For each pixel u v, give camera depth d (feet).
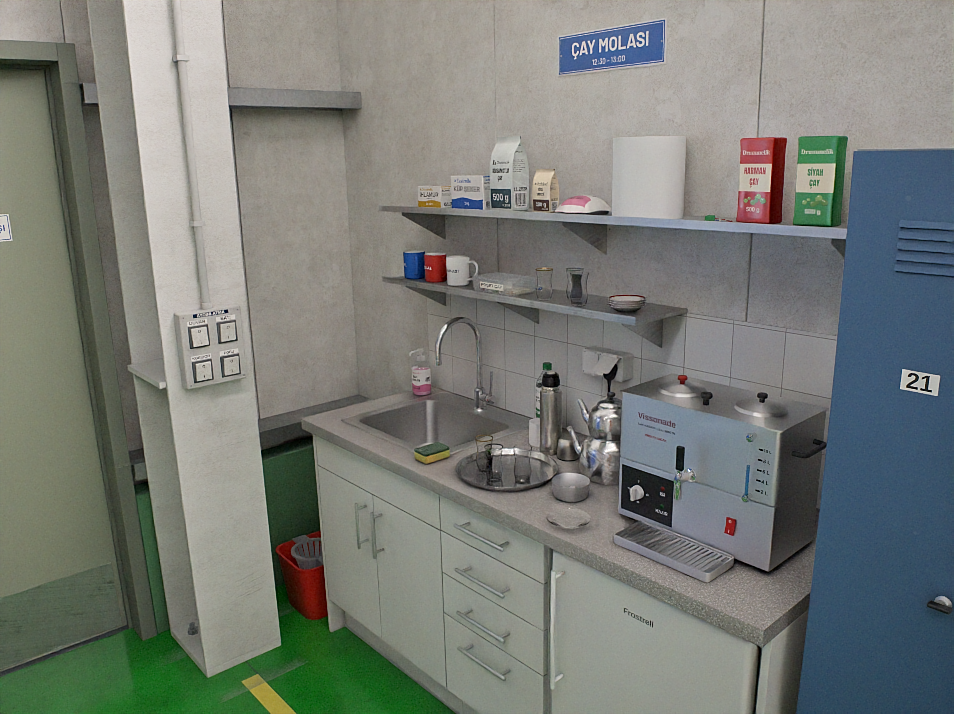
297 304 10.893
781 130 6.149
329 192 10.918
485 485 6.995
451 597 7.662
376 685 8.874
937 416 4.099
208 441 8.541
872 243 4.196
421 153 9.656
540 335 8.622
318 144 10.670
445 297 9.769
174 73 7.604
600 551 5.880
